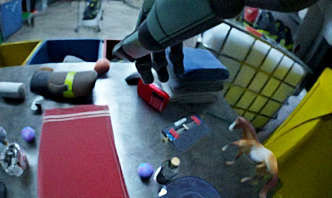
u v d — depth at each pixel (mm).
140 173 297
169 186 271
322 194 462
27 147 266
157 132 426
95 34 3106
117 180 283
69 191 231
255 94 1169
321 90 622
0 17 1674
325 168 469
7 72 415
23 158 215
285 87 1105
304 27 2405
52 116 348
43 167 244
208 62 504
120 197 256
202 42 1082
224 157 408
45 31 2781
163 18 65
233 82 1145
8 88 316
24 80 419
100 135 357
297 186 627
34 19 3376
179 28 65
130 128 412
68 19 3708
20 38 2307
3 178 181
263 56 997
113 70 605
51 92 388
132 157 347
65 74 418
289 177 679
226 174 363
